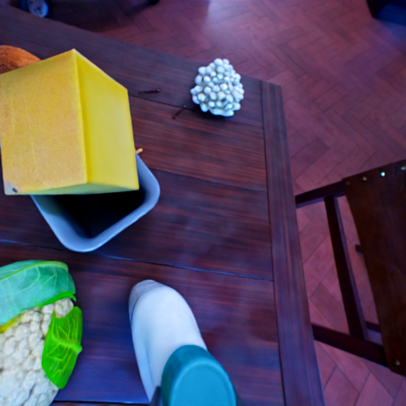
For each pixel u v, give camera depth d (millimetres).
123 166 251
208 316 357
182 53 1727
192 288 369
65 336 236
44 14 1506
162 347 155
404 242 508
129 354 317
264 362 348
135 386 305
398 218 526
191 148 481
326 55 2134
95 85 215
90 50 534
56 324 231
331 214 669
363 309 1200
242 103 570
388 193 550
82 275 343
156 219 403
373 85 2082
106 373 304
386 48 2394
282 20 2227
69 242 234
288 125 1650
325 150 1624
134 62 549
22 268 247
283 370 350
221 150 495
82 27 1612
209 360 125
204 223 419
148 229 393
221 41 1891
